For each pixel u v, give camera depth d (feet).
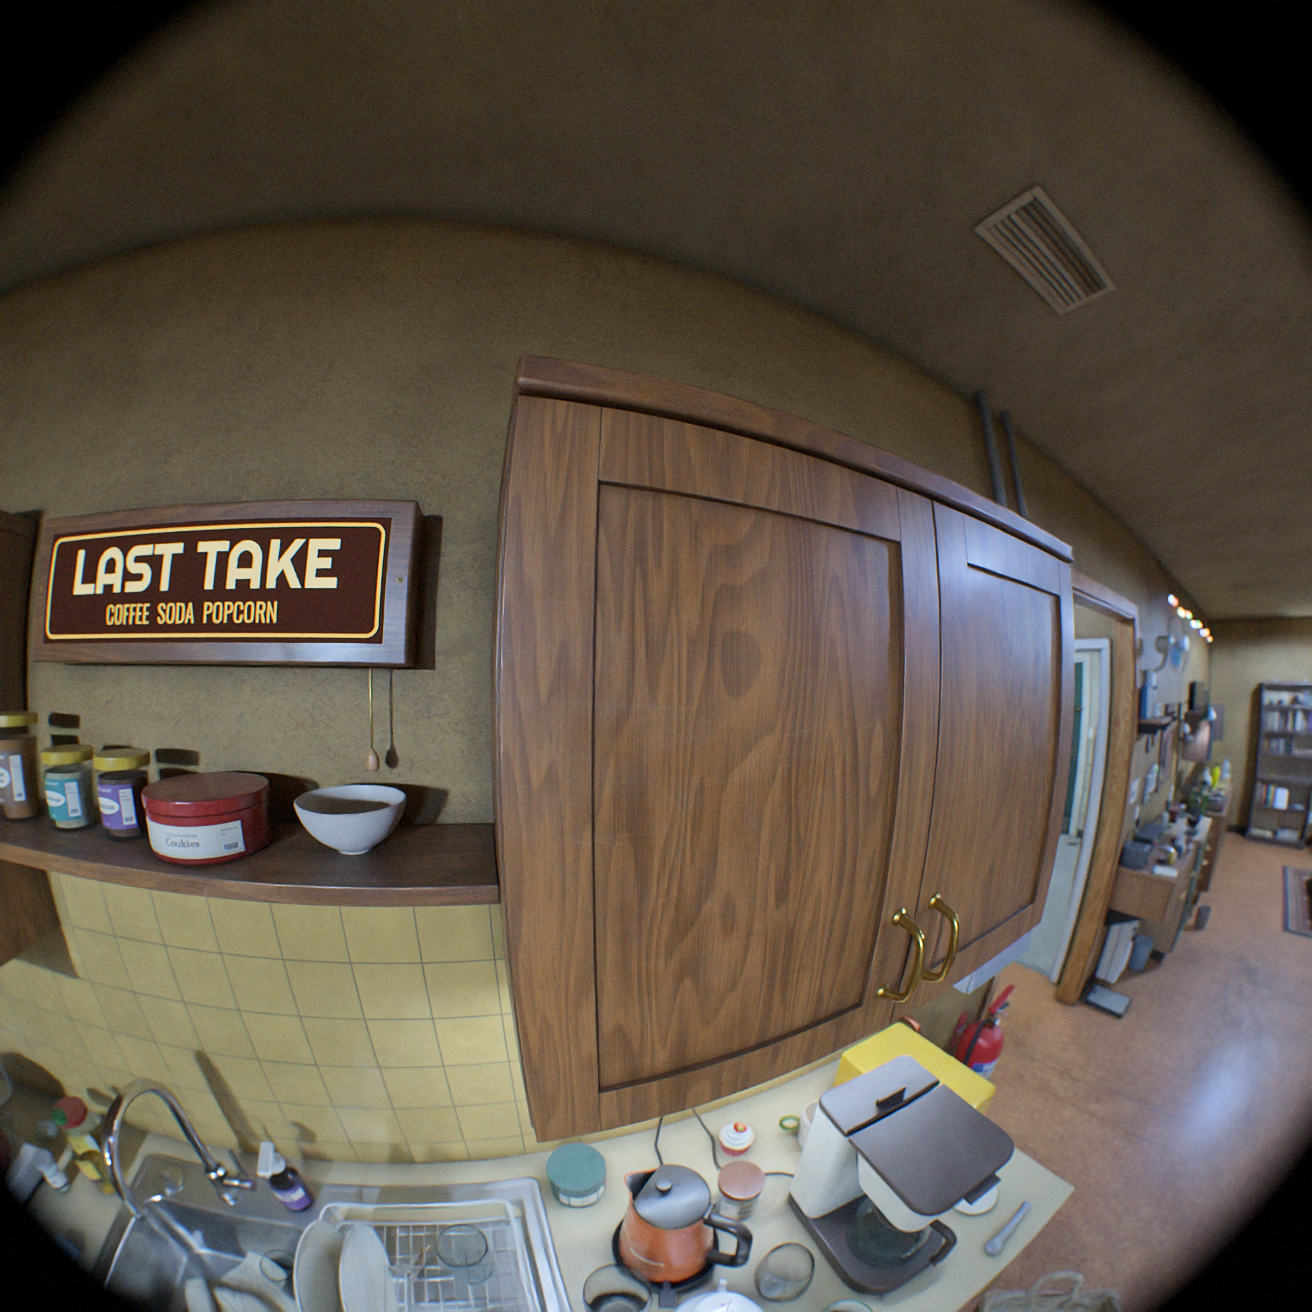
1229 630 9.464
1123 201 0.840
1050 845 1.795
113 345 1.112
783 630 1.174
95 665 1.251
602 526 1.009
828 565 1.228
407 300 1.714
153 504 1.343
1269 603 6.329
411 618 1.663
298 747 1.645
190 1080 1.250
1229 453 2.267
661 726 1.063
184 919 1.374
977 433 3.211
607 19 0.685
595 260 2.036
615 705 1.025
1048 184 1.006
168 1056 1.220
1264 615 7.647
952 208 1.417
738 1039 1.166
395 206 1.559
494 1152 1.852
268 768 1.594
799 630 1.192
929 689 1.352
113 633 1.141
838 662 1.241
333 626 1.501
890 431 2.771
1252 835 7.561
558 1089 0.951
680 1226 1.126
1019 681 1.628
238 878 1.045
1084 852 5.831
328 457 1.653
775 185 1.562
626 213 1.830
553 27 0.705
